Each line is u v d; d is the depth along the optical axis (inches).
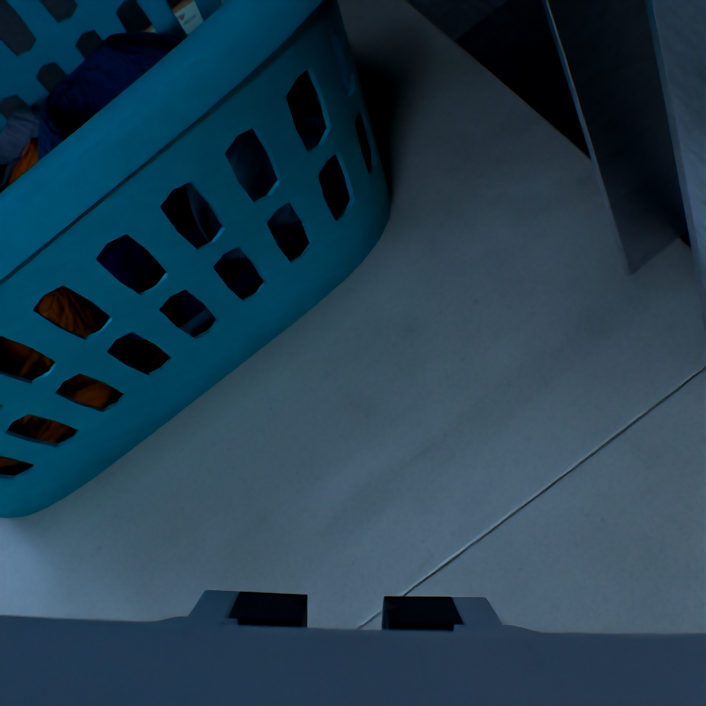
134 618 23.35
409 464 22.20
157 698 2.40
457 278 24.04
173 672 2.60
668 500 19.36
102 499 25.50
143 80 16.09
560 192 23.94
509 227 24.09
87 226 18.19
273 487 23.45
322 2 18.57
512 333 22.67
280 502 23.17
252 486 23.71
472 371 22.64
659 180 19.86
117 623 3.10
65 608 24.35
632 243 21.08
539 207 24.00
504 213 24.36
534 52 38.20
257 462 23.98
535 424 21.36
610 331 21.64
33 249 16.75
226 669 2.65
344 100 20.86
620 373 21.07
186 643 2.86
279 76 18.40
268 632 3.01
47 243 17.92
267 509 23.23
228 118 18.22
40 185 16.03
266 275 23.06
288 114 19.35
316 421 23.81
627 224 20.43
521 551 20.16
